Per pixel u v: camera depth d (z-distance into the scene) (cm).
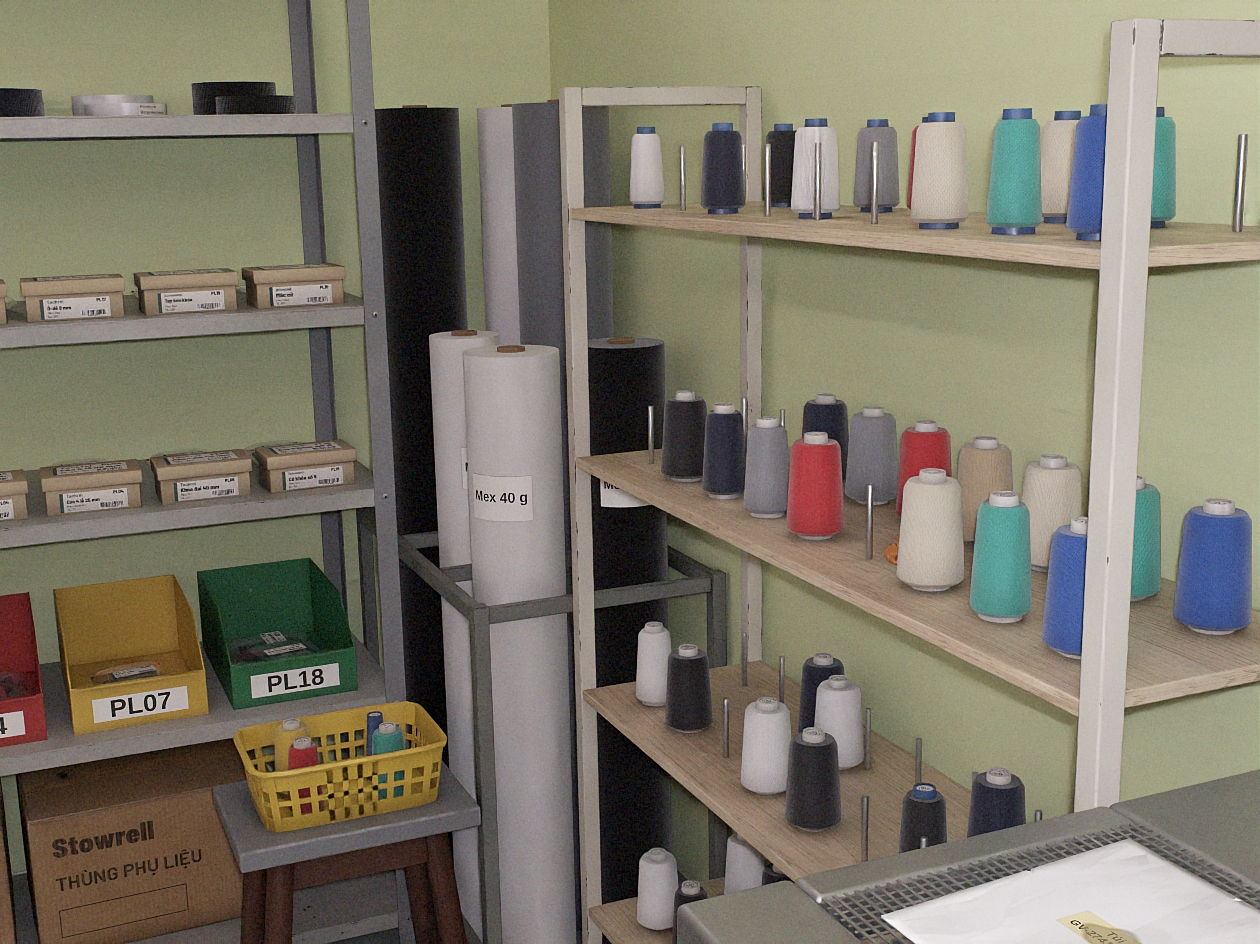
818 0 200.1
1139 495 138.2
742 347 220.7
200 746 273.1
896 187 173.0
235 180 272.8
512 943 246.9
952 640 131.5
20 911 265.6
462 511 255.2
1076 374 160.4
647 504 239.7
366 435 291.4
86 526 229.8
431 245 266.2
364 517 286.3
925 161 137.0
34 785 257.4
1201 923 91.2
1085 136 117.2
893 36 185.1
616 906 226.6
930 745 193.6
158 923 255.4
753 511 174.9
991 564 134.2
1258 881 96.6
